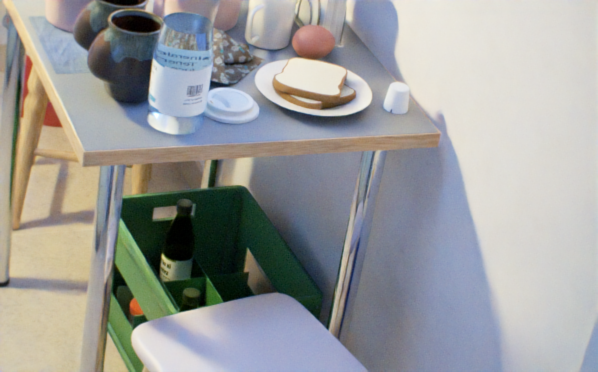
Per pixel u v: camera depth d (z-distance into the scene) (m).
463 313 2.542
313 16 2.751
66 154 3.387
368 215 2.644
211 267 3.322
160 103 2.375
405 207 2.714
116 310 3.142
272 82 2.566
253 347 2.484
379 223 2.813
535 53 2.289
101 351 2.600
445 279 2.593
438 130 2.544
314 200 3.076
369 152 2.584
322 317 3.074
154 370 2.405
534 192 2.317
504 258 2.410
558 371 2.280
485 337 2.479
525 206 2.343
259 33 2.681
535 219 2.319
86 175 3.707
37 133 3.365
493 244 2.439
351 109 2.524
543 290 2.308
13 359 3.078
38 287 3.297
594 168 2.164
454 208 2.550
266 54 2.681
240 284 3.250
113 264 2.518
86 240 3.475
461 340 2.553
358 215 2.644
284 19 2.671
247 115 2.470
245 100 2.494
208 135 2.414
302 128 2.478
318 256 3.075
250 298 2.592
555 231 2.269
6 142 3.099
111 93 2.451
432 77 2.593
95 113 2.419
